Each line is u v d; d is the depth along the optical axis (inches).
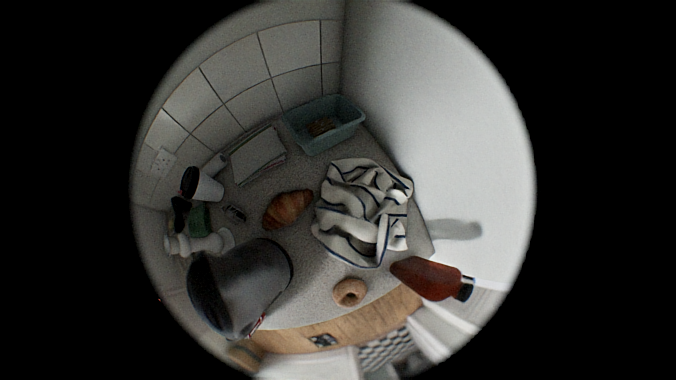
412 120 7.67
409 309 34.00
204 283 2.25
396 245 10.06
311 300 9.07
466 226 5.80
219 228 10.43
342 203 9.59
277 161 11.74
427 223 10.98
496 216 2.82
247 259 5.84
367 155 13.04
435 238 10.14
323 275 9.89
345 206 9.71
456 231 7.00
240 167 11.13
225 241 9.38
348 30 4.97
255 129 13.54
